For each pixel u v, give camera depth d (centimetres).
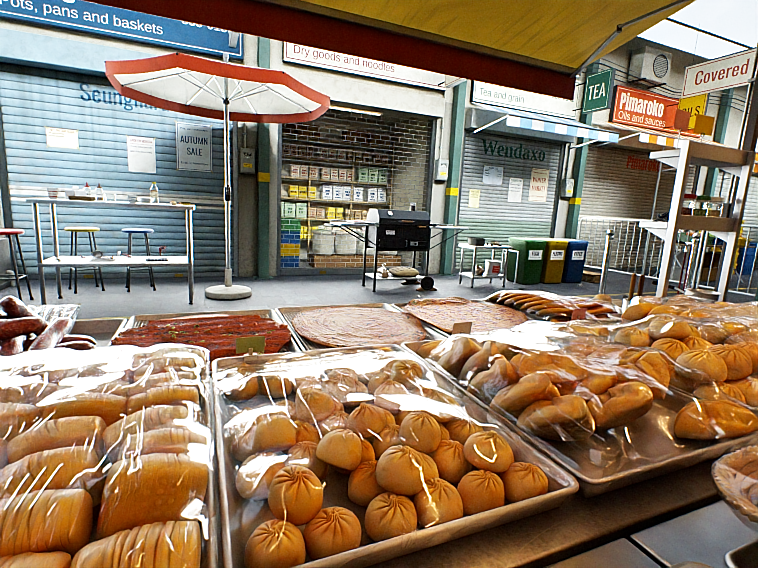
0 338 80.3
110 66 352.4
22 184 476.0
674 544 46.9
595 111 704.4
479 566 42.6
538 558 44.2
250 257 583.5
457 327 104.9
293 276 609.6
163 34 490.2
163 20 487.8
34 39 439.1
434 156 666.8
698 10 730.1
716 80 668.6
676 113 151.1
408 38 299.7
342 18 275.4
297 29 270.1
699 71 691.1
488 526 46.9
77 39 467.8
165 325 119.3
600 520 50.0
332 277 618.8
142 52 477.4
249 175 563.6
